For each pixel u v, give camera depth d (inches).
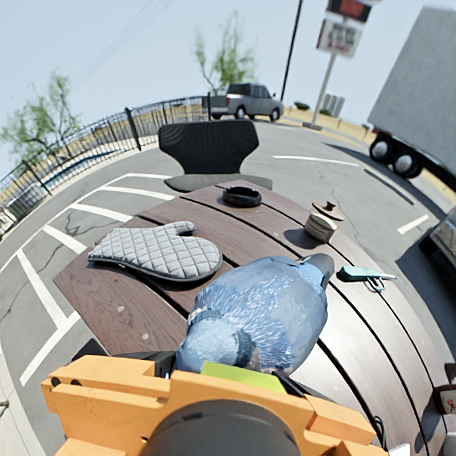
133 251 10.30
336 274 8.93
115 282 11.64
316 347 9.61
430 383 7.30
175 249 9.82
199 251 9.57
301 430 2.07
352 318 8.97
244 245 10.08
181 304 10.89
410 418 8.15
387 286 7.74
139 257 10.22
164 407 2.28
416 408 7.95
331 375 9.49
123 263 10.83
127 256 10.41
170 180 20.23
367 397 9.02
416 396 7.91
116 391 2.76
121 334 11.52
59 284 12.59
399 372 8.31
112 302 11.65
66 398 2.50
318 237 8.42
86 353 24.51
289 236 9.38
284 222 9.31
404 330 7.99
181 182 20.33
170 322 11.01
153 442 2.02
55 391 2.45
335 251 8.67
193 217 10.62
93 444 3.01
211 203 10.30
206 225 10.48
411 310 7.21
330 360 9.94
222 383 2.05
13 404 47.89
